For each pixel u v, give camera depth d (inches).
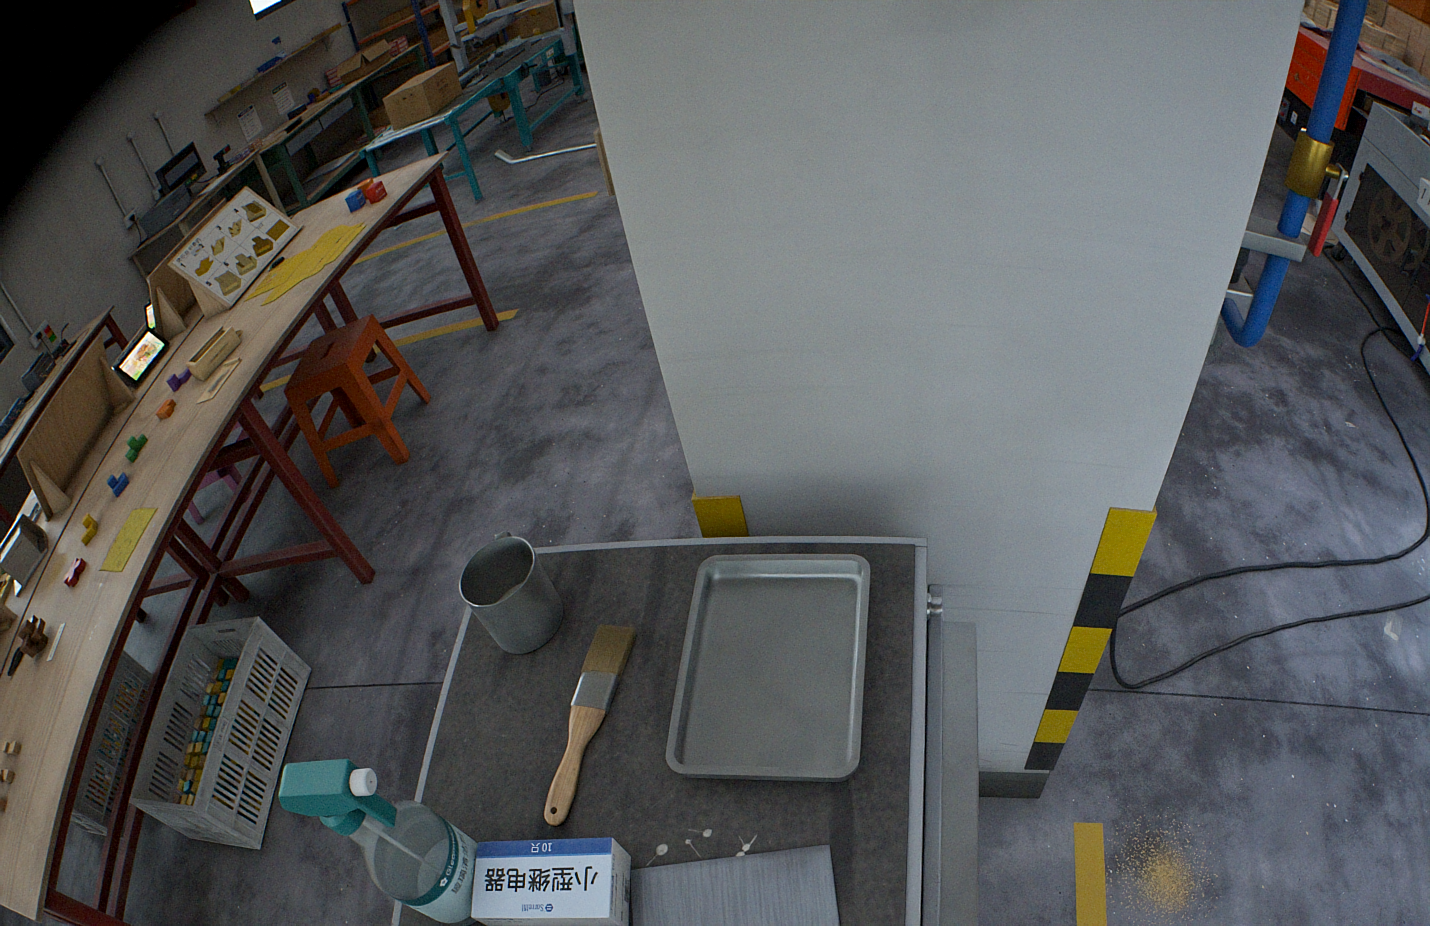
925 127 17.11
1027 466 31.03
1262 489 77.43
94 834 63.79
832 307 23.92
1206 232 19.43
